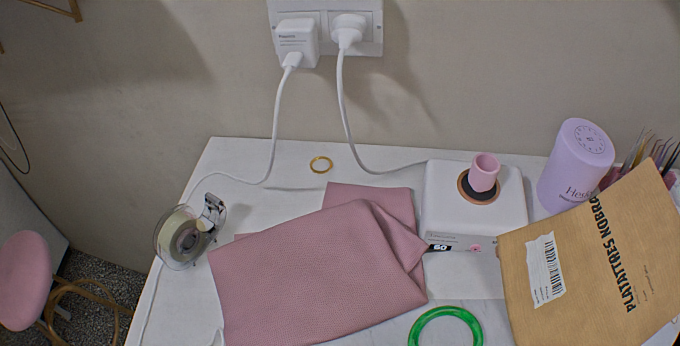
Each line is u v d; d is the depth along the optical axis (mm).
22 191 900
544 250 319
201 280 365
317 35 345
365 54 360
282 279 359
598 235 323
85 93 502
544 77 366
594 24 294
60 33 406
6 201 809
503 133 442
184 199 447
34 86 504
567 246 327
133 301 1090
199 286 359
